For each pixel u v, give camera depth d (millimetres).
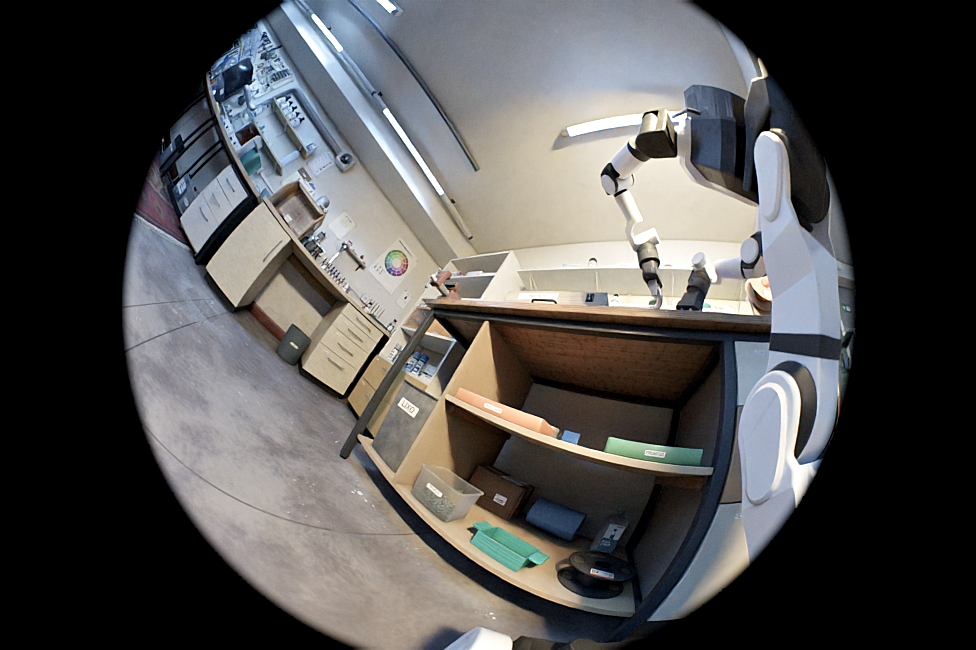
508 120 1279
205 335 323
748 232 763
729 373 257
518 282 1810
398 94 1279
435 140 1664
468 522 437
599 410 927
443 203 2312
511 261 1716
